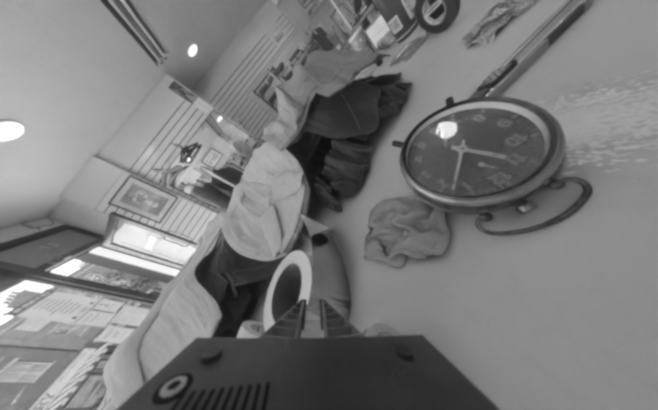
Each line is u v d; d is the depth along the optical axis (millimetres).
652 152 93
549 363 84
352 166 306
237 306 330
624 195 93
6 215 1537
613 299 80
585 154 113
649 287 75
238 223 382
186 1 1869
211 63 3087
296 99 275
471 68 248
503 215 131
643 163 93
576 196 107
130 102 2046
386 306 164
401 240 172
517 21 226
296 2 3668
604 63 130
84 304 1445
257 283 378
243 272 339
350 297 200
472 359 105
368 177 309
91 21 1267
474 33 267
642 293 75
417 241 158
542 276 101
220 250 404
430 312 135
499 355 98
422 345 52
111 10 1017
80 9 1173
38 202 1744
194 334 275
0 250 1421
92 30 1305
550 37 167
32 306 1244
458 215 158
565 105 136
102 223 2176
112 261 2264
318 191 336
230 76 3284
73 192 1971
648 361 67
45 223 1865
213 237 551
